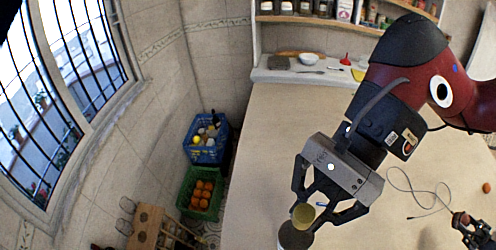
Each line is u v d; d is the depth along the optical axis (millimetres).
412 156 690
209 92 1699
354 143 195
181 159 1438
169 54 1070
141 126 897
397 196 569
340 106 895
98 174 561
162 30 906
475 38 805
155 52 904
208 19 1134
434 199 545
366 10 1011
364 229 501
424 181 603
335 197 235
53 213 271
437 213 505
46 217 228
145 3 642
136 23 644
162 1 786
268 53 1390
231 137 1928
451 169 636
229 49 1357
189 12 1064
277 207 557
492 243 182
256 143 724
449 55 124
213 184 1533
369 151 189
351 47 1284
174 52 1128
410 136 148
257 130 771
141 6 622
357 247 466
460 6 653
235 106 1836
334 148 173
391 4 916
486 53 719
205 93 1707
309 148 181
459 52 1010
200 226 1357
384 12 987
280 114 840
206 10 1071
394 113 152
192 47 1317
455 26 832
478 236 238
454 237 426
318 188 247
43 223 203
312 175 633
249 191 591
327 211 249
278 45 1331
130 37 639
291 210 286
